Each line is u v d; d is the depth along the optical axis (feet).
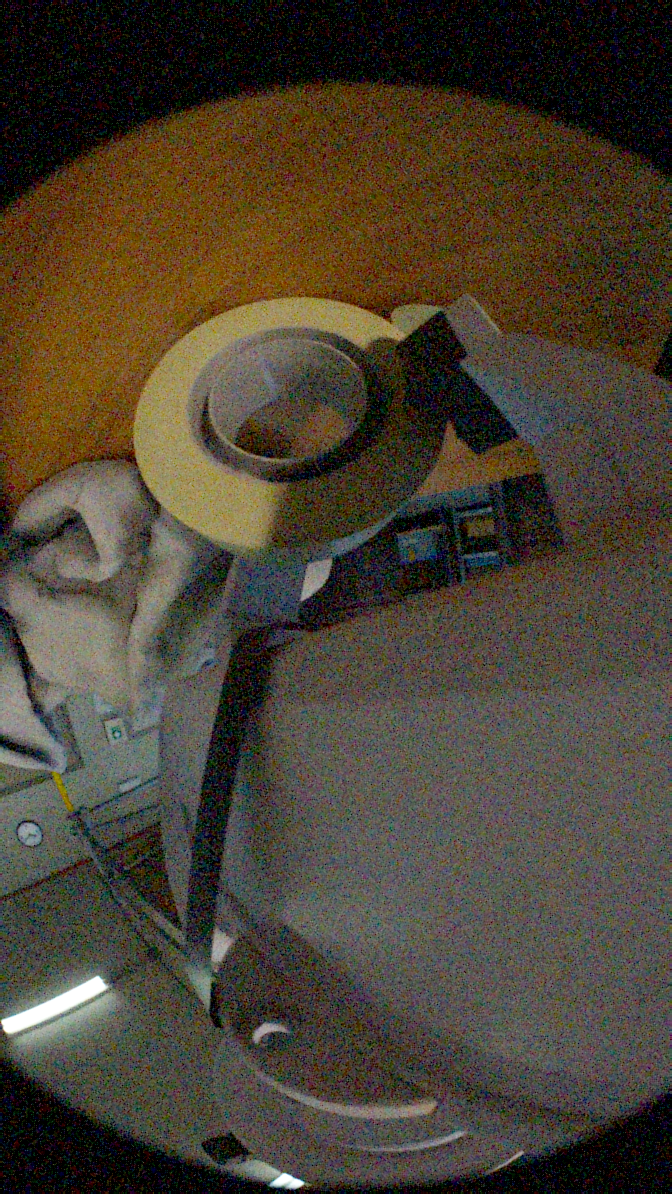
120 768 9.774
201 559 0.354
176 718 0.263
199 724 0.192
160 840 6.673
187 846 0.256
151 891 4.782
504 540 3.759
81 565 0.312
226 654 0.228
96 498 0.255
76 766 8.212
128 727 10.331
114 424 0.211
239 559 0.234
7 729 0.439
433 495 8.231
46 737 0.538
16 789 5.988
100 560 0.297
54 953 3.076
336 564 2.416
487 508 9.116
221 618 0.244
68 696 0.739
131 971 3.659
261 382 0.167
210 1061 1.888
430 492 0.610
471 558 9.838
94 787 8.676
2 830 5.044
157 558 0.355
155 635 0.458
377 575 2.991
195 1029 2.620
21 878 4.947
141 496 0.299
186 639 0.470
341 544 0.169
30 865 5.486
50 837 6.592
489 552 9.339
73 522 0.374
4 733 0.438
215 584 0.437
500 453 0.420
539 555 0.618
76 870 6.718
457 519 10.046
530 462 0.450
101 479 0.251
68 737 8.161
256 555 0.172
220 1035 2.627
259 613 0.257
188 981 3.915
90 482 0.243
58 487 0.234
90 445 0.225
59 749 0.633
